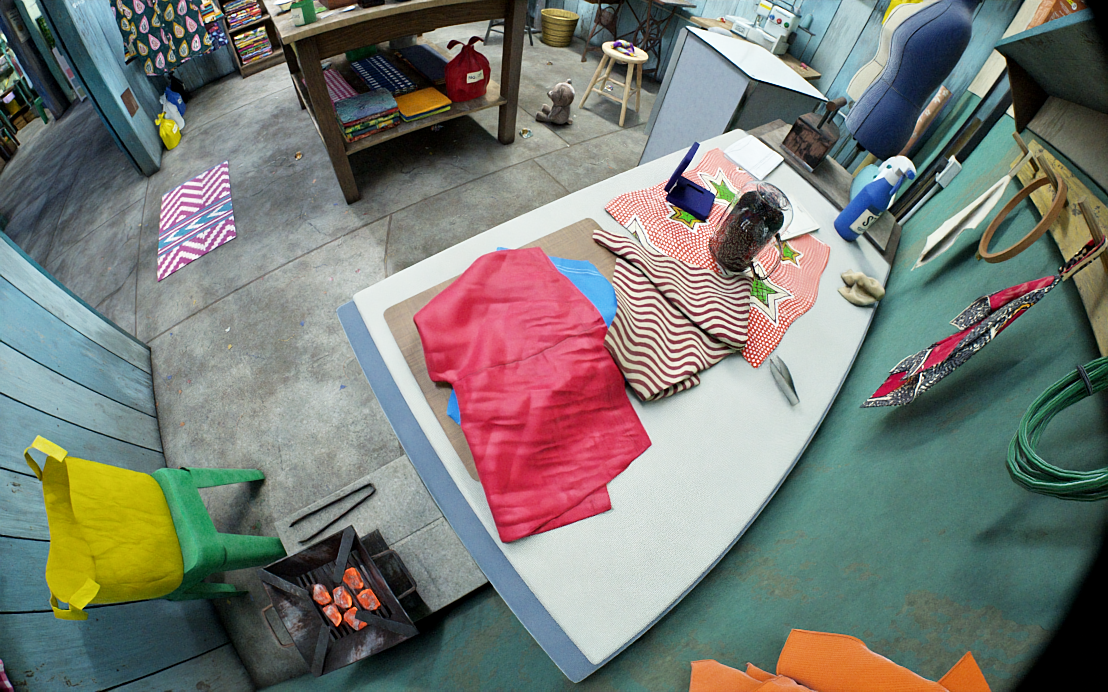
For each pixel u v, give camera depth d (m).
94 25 0.955
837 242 0.584
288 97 2.205
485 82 1.624
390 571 0.669
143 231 1.465
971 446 0.133
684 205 0.562
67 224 1.470
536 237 0.515
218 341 1.190
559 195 1.722
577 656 0.245
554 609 0.271
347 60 1.932
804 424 0.380
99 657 0.219
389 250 1.478
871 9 1.036
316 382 1.154
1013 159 0.249
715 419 0.384
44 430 0.434
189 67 2.216
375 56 1.869
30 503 0.295
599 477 0.343
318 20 0.926
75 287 1.224
